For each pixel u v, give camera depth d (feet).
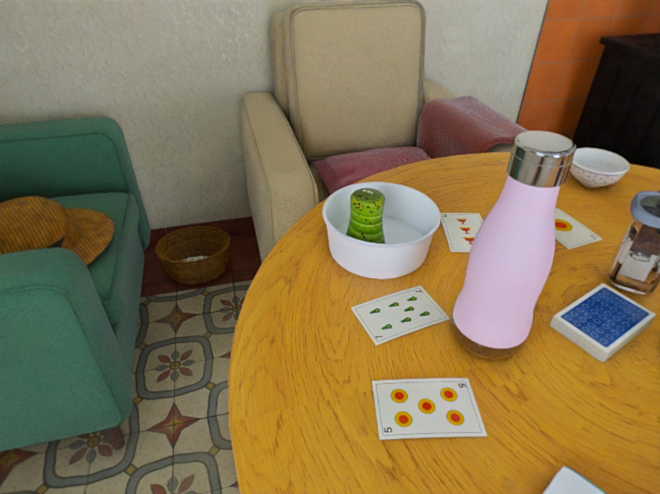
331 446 1.298
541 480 1.224
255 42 4.890
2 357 2.734
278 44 4.485
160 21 4.562
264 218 3.678
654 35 5.483
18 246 3.323
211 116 5.240
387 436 1.320
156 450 3.815
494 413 1.383
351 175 4.062
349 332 1.639
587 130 5.925
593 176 2.359
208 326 4.923
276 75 4.735
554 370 1.510
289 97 4.607
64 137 4.232
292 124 4.676
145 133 5.173
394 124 4.796
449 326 1.664
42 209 3.517
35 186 4.372
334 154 4.835
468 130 4.089
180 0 4.498
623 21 5.752
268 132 4.172
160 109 5.059
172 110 5.096
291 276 1.882
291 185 3.486
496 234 1.291
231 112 5.269
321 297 1.783
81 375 2.996
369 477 1.228
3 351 2.711
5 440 3.164
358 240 1.750
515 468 1.249
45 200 3.613
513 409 1.394
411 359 1.544
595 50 5.898
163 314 5.063
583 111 5.945
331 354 1.560
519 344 1.484
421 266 1.936
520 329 1.438
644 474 1.238
